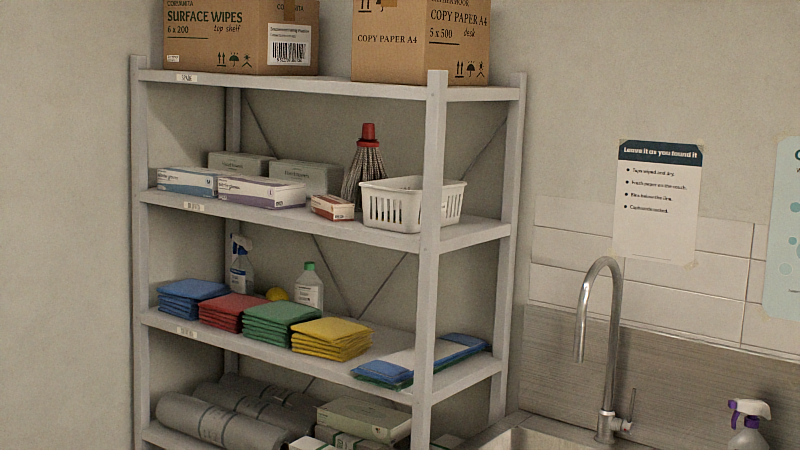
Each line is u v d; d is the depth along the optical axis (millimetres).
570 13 2307
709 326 2198
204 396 2930
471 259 2572
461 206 2570
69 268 2624
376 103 2700
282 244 2996
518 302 2499
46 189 2528
